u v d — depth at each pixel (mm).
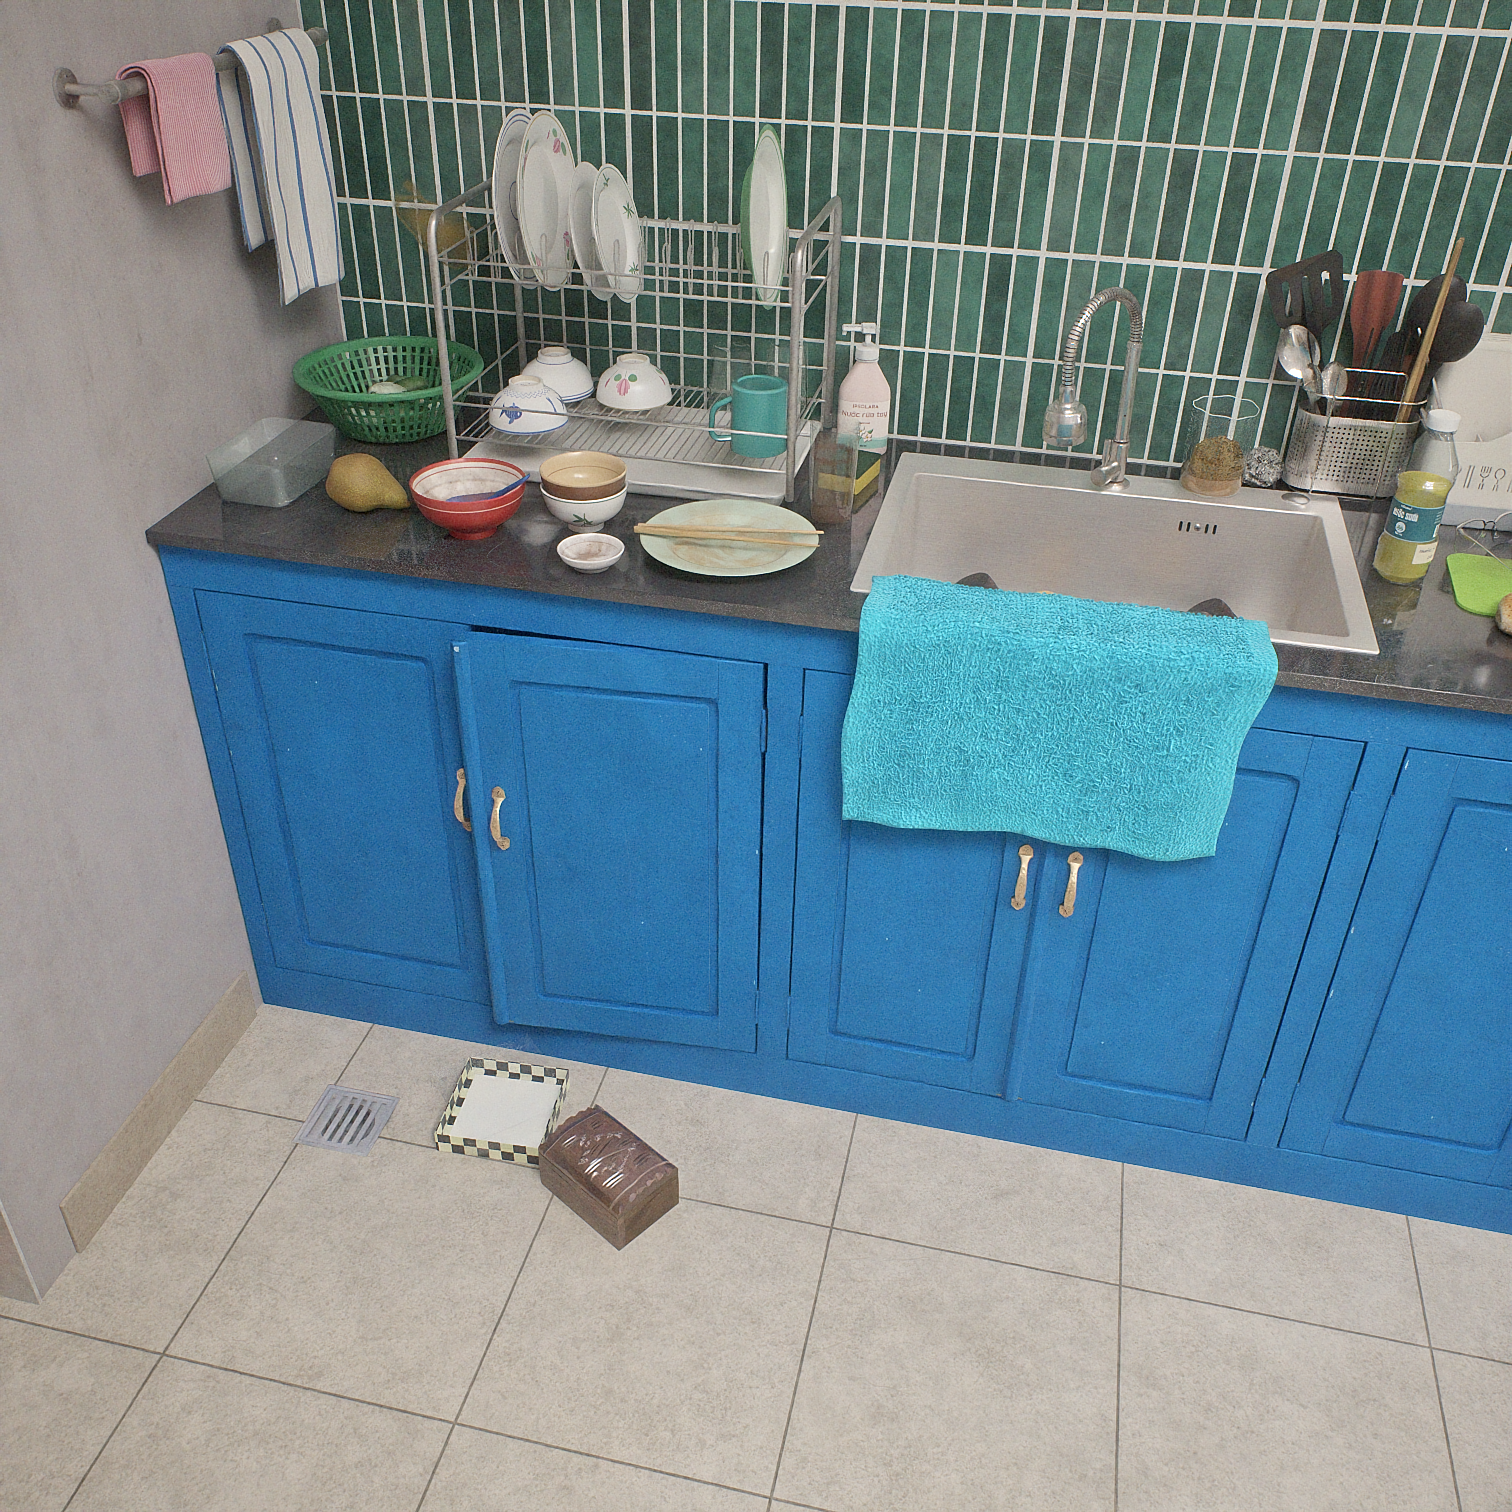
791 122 2003
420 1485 1710
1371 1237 2033
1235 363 2043
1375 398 1966
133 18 1730
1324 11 1791
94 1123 1970
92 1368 1828
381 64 2085
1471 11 1756
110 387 1785
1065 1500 1709
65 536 1742
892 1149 2150
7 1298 1910
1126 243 1990
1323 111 1849
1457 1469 1750
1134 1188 2097
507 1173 2099
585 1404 1800
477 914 2160
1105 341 2066
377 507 1941
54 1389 1803
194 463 1982
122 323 1790
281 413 2184
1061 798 1780
